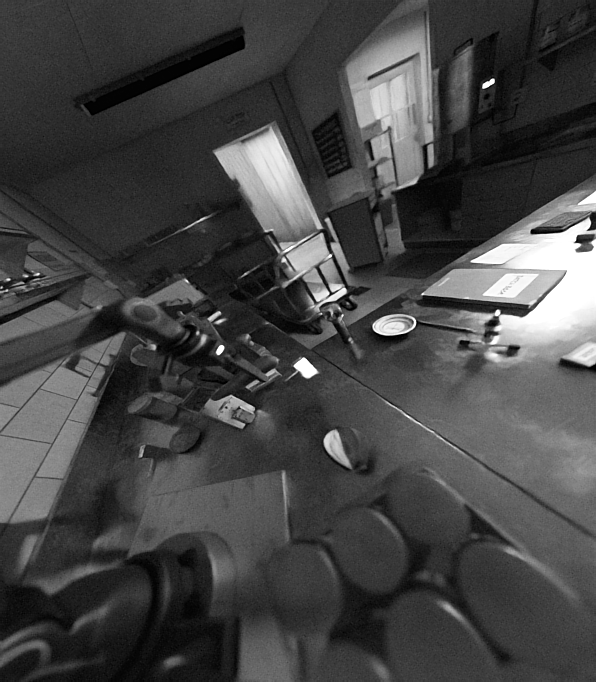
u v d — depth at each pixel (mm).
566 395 304
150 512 410
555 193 1412
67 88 1450
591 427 270
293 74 2571
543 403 307
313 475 355
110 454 593
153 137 2488
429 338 476
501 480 266
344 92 2363
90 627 186
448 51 1652
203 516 365
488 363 382
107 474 544
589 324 365
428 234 2445
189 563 281
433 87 1618
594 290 408
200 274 3501
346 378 482
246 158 4257
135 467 531
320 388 490
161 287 1531
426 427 352
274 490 352
